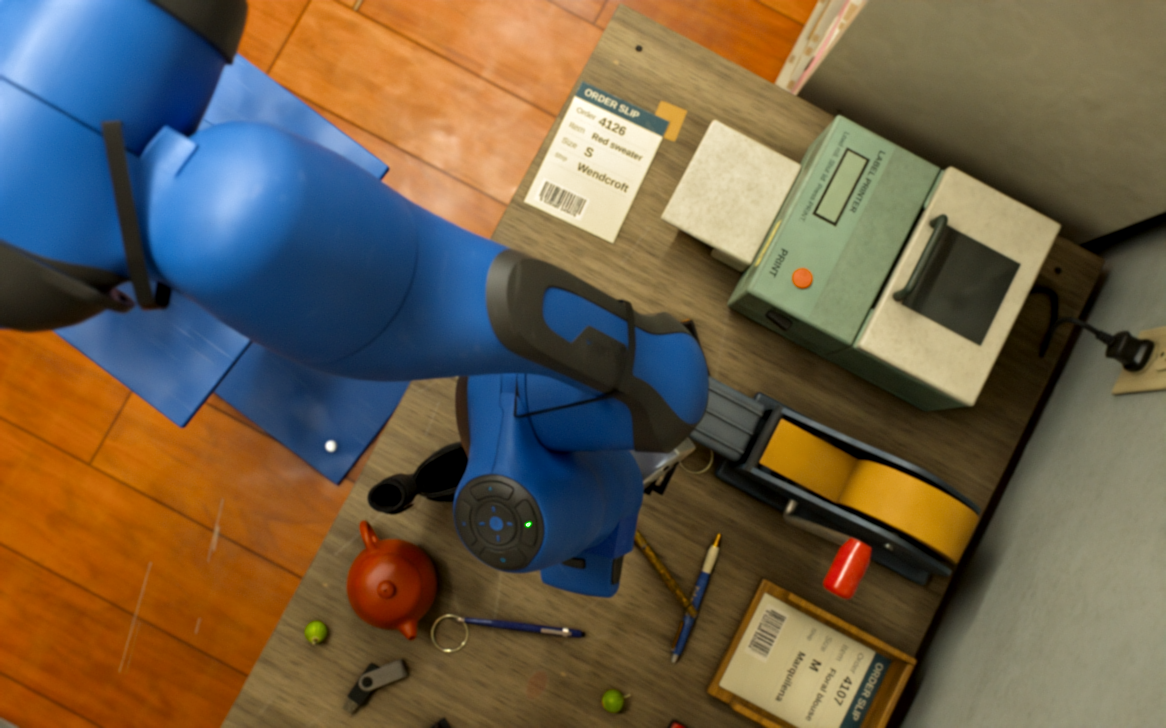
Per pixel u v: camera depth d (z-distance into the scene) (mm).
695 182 1160
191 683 1989
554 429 796
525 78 2120
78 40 500
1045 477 1149
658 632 1167
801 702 1153
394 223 581
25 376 2027
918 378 1072
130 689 1984
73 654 1985
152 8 512
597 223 1203
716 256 1188
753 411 1117
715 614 1171
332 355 591
